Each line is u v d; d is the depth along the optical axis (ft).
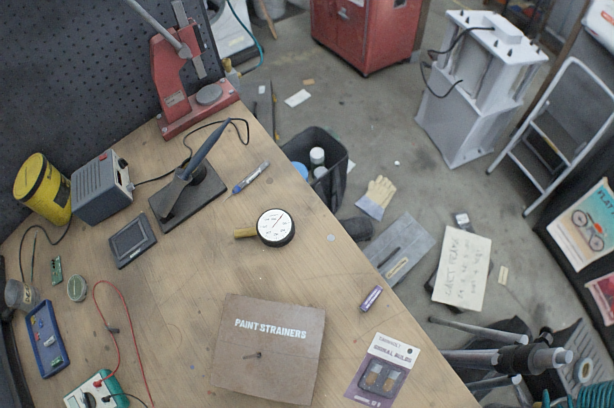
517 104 4.226
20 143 1.469
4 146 1.354
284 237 1.665
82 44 1.375
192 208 1.830
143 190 1.964
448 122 5.037
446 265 4.402
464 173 5.449
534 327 3.896
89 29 1.331
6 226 1.760
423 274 4.615
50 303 1.535
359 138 5.929
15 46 0.977
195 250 1.741
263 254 1.714
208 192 1.877
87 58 1.482
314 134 4.437
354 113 6.250
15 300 1.284
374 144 5.846
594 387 0.615
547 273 4.327
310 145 4.642
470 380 2.888
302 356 1.223
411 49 6.581
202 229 1.803
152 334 1.497
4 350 1.173
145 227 1.791
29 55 1.109
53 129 1.650
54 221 1.771
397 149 5.769
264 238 1.667
